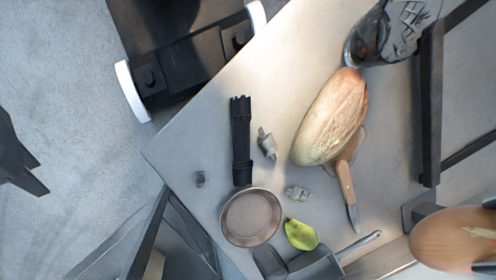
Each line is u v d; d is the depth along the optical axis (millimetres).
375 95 353
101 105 899
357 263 567
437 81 327
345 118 301
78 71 830
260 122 359
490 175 467
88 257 1209
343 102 292
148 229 569
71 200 1120
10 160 215
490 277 398
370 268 535
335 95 292
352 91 289
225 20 670
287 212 467
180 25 676
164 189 967
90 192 1106
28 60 797
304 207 464
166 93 751
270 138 351
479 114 389
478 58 339
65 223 1192
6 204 1096
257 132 367
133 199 1153
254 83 326
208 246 1186
